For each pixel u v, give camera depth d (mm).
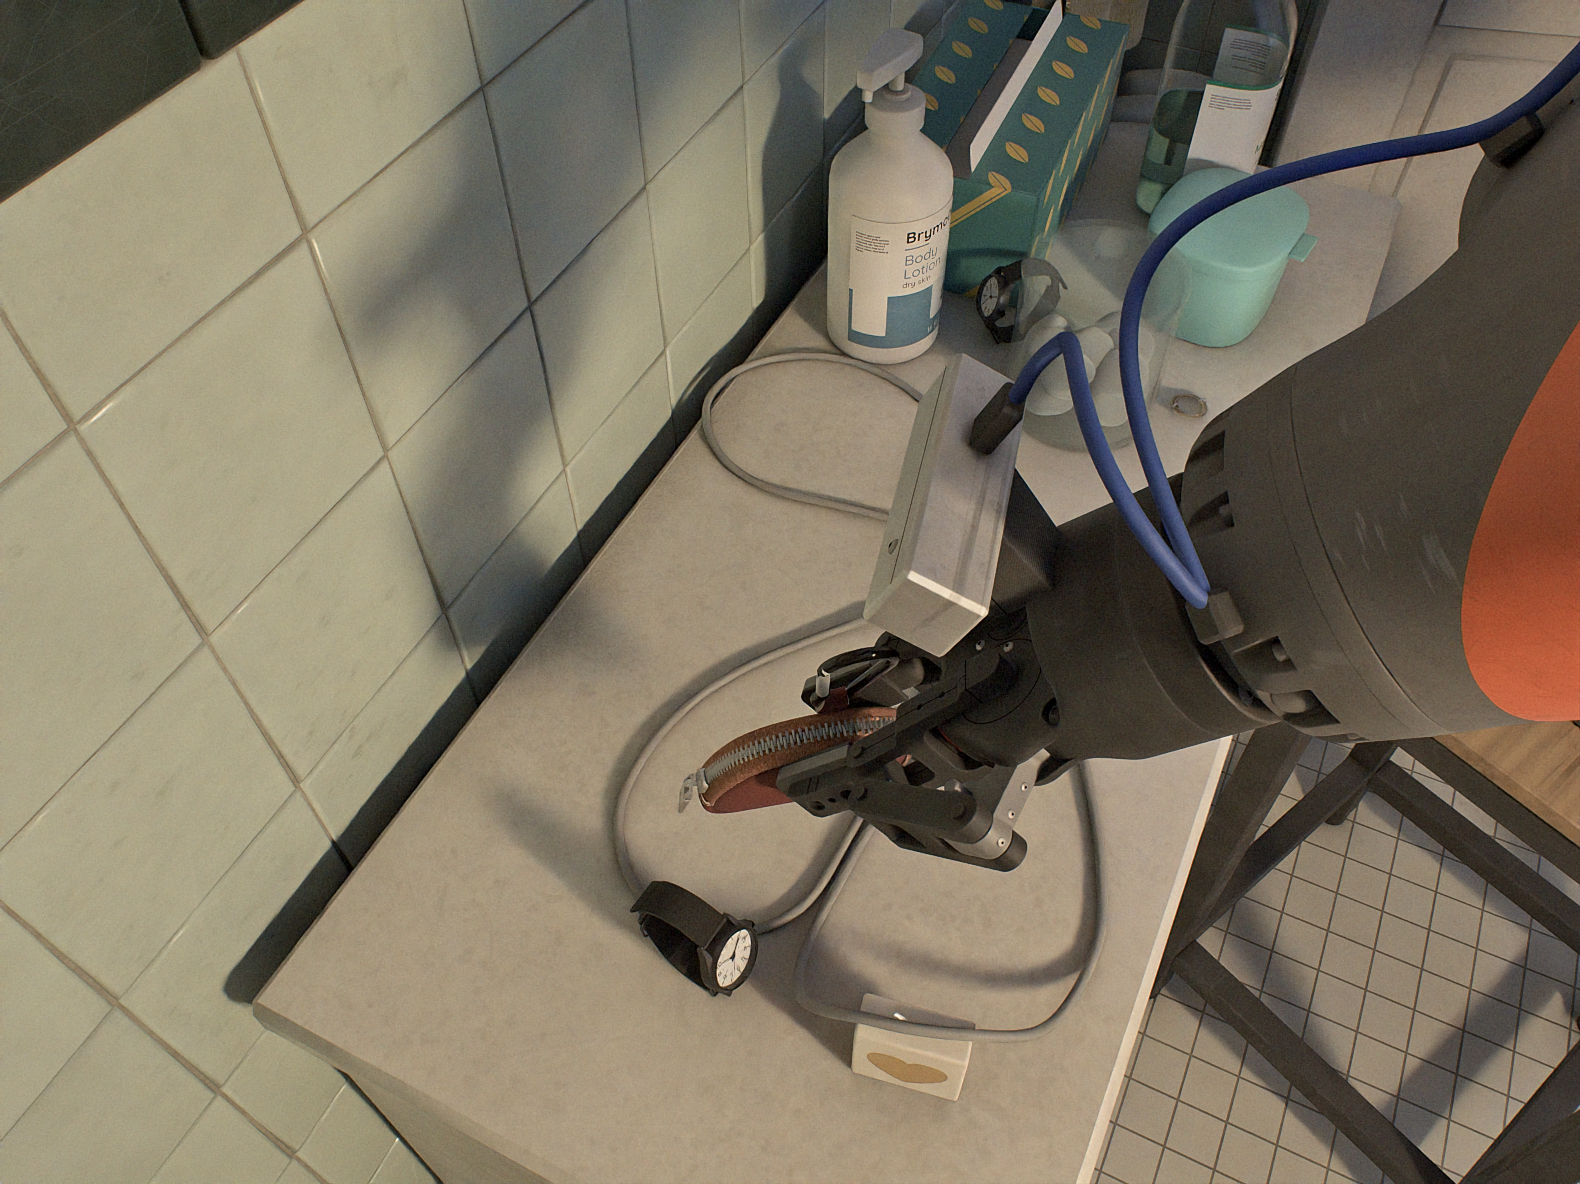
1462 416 262
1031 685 375
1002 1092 514
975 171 778
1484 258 272
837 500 721
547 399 640
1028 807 596
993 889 570
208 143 397
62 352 375
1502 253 267
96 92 353
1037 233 791
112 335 389
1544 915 1320
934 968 547
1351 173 1392
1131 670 337
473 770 612
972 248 806
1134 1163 1286
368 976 547
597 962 550
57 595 404
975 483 340
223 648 484
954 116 817
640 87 618
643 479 777
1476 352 263
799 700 636
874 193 699
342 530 525
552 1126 508
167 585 446
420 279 515
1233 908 1459
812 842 586
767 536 705
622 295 673
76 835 447
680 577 687
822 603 674
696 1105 512
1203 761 611
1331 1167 1282
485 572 643
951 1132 505
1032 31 919
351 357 496
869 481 731
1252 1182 1274
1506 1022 1373
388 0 446
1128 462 738
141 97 366
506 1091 516
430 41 472
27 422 373
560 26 544
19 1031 455
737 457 744
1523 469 252
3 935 432
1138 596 333
